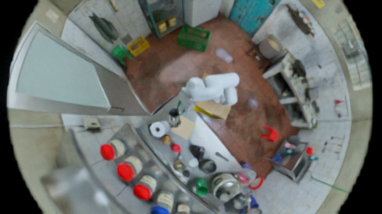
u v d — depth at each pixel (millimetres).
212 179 992
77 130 340
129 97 1442
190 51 2017
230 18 2118
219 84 489
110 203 132
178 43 1988
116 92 1131
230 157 1025
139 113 1380
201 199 894
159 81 1935
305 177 831
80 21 661
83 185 109
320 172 585
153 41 2045
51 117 196
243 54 2036
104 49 1485
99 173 314
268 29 1479
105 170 362
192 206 434
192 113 1077
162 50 2016
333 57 473
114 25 1241
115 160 461
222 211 922
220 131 1842
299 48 1123
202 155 827
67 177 86
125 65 1951
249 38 2102
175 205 434
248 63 2011
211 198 955
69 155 141
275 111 1894
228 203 1323
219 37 2076
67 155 140
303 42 964
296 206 531
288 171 1127
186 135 1047
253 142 1818
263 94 1935
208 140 1046
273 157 1639
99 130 515
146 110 1753
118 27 1341
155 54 2004
